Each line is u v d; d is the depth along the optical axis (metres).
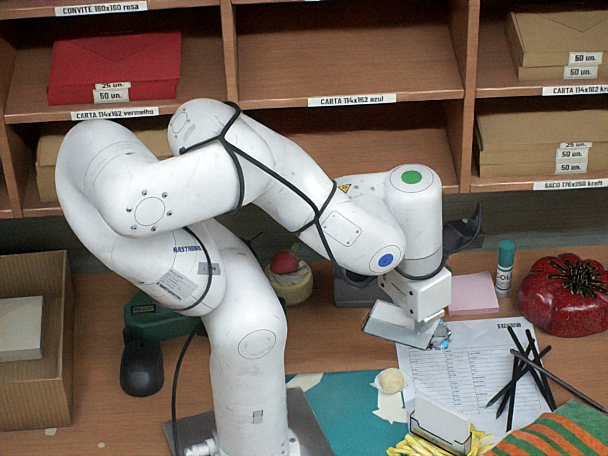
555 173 1.823
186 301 1.582
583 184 1.819
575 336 2.020
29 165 1.872
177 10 1.875
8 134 1.728
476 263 2.161
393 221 1.650
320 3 1.877
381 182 1.701
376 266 1.641
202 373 1.997
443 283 1.778
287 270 2.082
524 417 1.912
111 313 2.098
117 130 1.470
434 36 1.806
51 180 1.787
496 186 1.815
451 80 1.727
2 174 1.859
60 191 1.508
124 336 2.021
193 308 1.595
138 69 1.704
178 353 2.029
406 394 1.953
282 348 1.693
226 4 1.613
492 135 1.798
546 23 1.740
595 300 2.003
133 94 1.706
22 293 2.106
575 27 1.731
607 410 1.916
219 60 1.777
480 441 1.859
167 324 2.028
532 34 1.721
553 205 2.157
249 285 1.660
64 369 1.898
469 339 2.033
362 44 1.796
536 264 2.066
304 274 2.090
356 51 1.783
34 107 1.710
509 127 1.810
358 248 1.609
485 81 1.724
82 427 1.922
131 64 1.714
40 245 2.156
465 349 2.017
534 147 1.790
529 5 1.774
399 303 1.816
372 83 1.727
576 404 1.896
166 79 1.687
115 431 1.915
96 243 1.512
